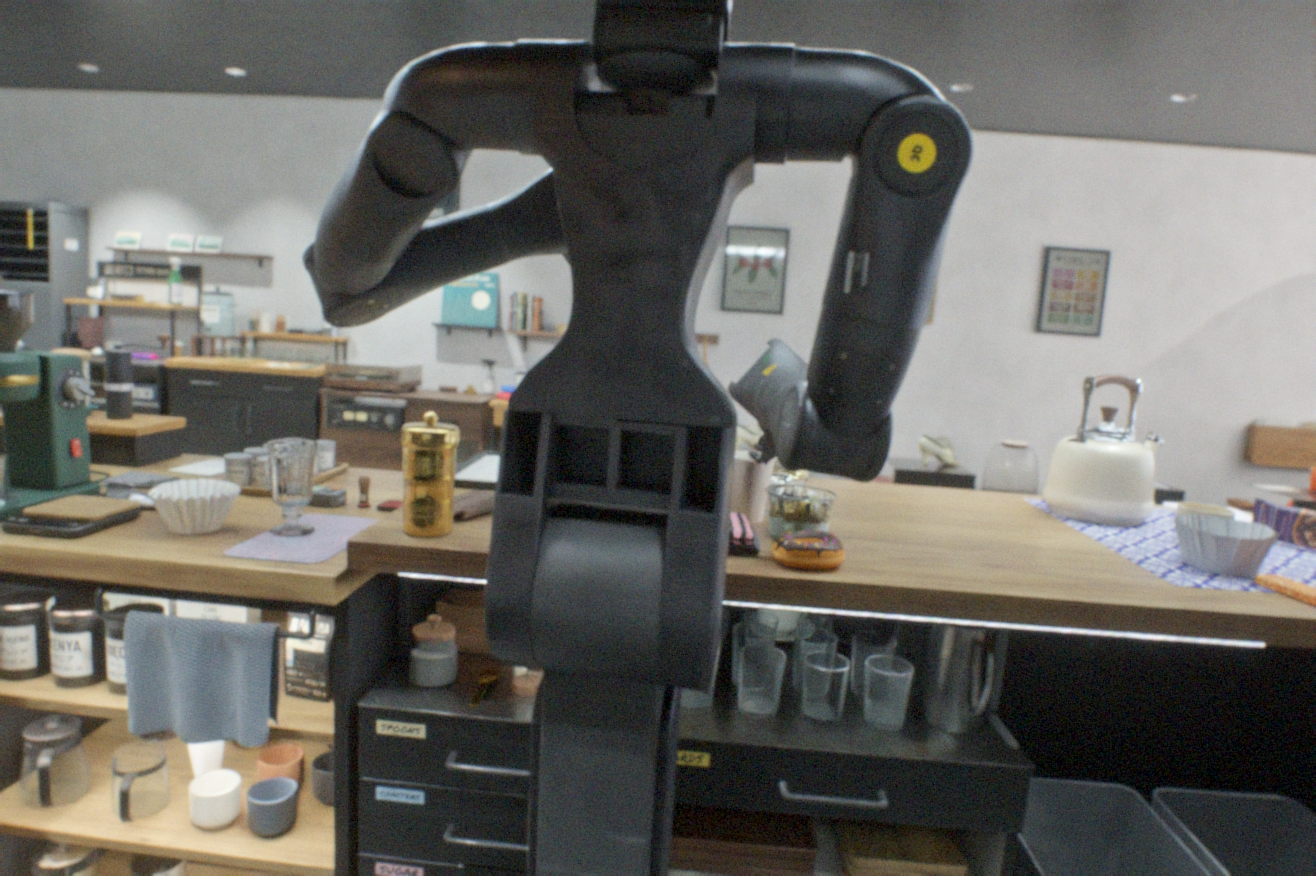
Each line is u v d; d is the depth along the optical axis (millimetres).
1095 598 1097
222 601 1208
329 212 852
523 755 1201
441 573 1145
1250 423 4438
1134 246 4361
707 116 711
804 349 4556
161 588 1212
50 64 4118
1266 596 1152
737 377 4602
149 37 3600
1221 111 3644
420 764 1214
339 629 1200
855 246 697
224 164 4644
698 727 1208
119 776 1332
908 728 1246
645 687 724
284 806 1318
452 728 1203
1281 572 1283
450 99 732
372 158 783
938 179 678
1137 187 4321
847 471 775
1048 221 4376
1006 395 4512
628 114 721
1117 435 1562
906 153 677
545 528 712
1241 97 3420
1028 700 1721
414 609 1380
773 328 4552
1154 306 4394
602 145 713
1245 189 4282
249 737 1170
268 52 3750
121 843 1290
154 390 4486
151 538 1248
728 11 747
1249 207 4293
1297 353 4372
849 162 4409
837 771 1171
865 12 2844
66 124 4677
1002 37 2977
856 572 1151
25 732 1347
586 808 753
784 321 4543
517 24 3201
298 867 1272
